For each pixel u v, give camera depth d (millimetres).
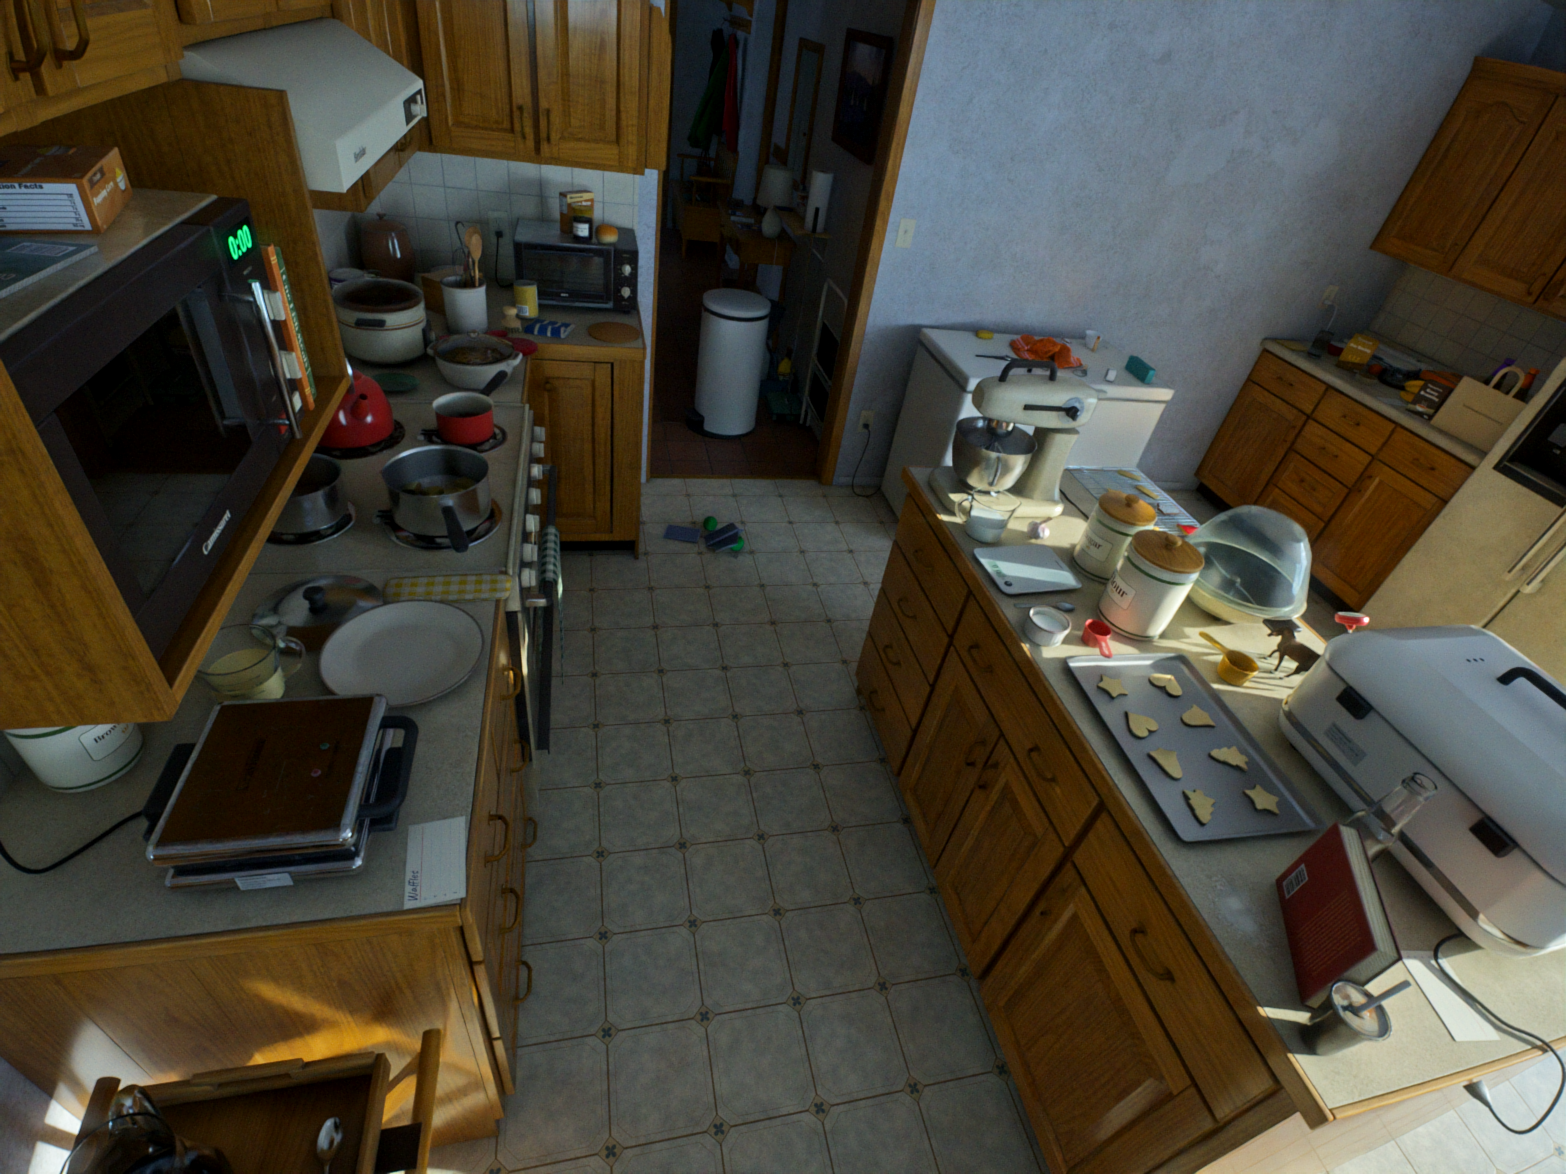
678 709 2482
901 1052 1750
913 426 3364
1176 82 2914
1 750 990
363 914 944
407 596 1402
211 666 1135
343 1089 962
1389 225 3459
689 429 4039
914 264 3159
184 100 932
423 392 2046
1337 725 1295
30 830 961
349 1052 1148
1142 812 1255
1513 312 3251
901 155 2863
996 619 1647
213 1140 901
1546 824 1018
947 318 3349
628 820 2130
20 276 607
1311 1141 1231
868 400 3530
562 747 2294
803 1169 1545
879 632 2325
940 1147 1611
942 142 2875
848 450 3684
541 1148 1509
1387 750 1214
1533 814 1032
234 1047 1065
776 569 3165
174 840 870
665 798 2205
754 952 1886
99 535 597
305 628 1274
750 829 2165
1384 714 1213
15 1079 987
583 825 2097
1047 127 2921
